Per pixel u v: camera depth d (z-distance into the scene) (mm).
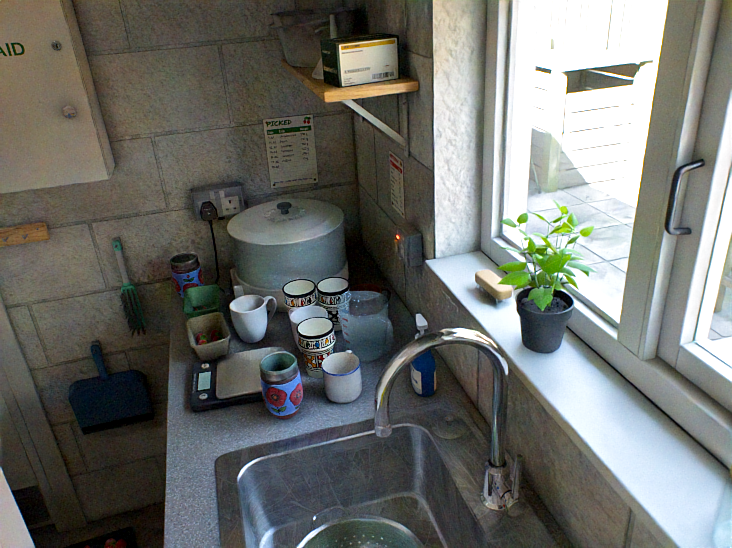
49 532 2185
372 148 1690
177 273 1684
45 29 1413
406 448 1237
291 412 1241
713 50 697
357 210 1978
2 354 1848
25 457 2066
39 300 1828
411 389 1317
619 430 827
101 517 2217
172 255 1875
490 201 1271
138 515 2224
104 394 1955
